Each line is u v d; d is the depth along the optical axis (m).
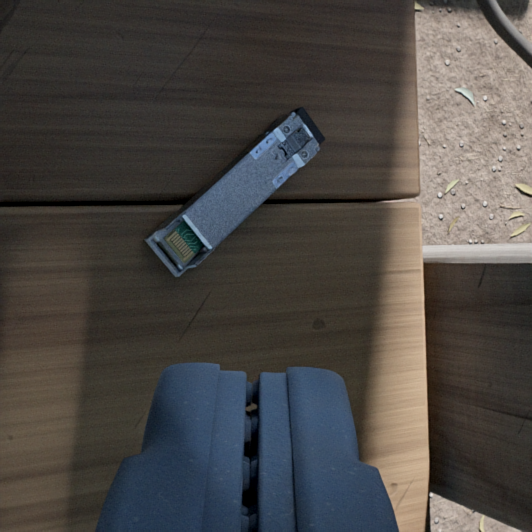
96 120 0.214
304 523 0.066
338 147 0.248
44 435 0.209
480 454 0.259
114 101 0.216
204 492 0.070
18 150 0.205
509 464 0.247
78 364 0.213
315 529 0.065
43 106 0.208
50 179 0.209
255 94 0.235
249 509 0.074
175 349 0.225
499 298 0.247
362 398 0.254
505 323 0.245
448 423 0.273
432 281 0.277
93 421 0.215
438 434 0.278
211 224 0.220
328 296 0.247
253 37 0.235
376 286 0.255
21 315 0.206
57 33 0.209
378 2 0.254
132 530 0.064
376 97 0.255
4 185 0.204
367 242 0.254
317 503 0.068
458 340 0.266
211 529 0.066
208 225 0.220
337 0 0.248
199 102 0.227
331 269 0.248
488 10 0.278
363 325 0.253
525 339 0.238
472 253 0.261
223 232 0.222
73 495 0.212
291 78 0.241
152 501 0.067
